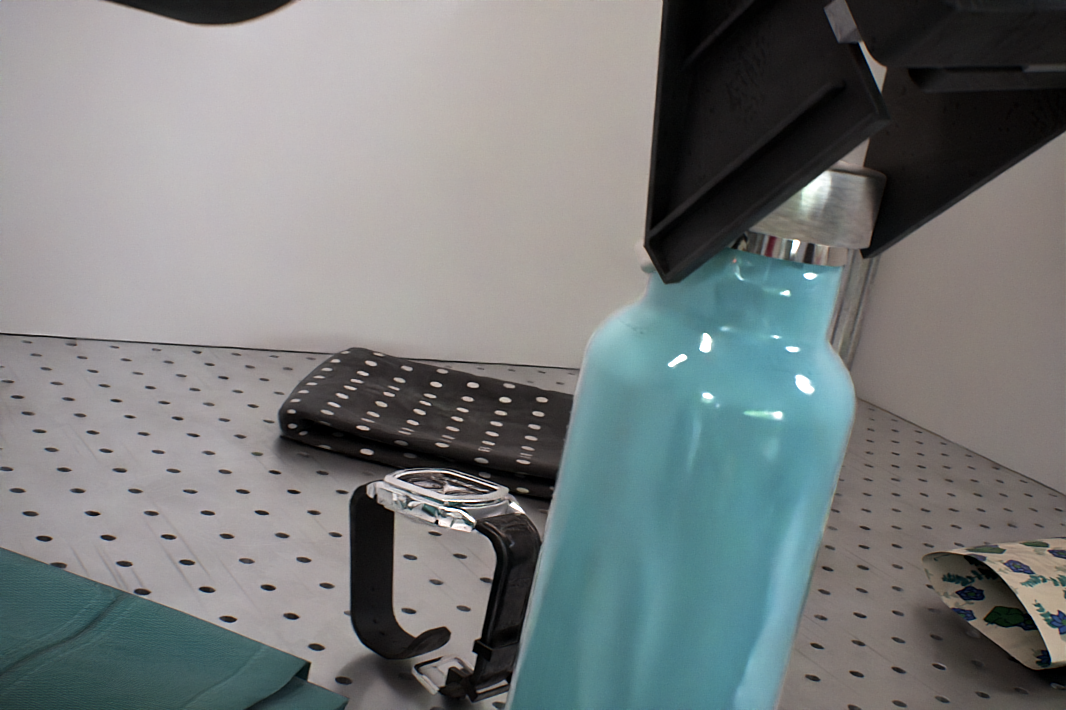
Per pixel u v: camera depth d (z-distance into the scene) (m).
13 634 0.446
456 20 0.918
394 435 0.745
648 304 0.350
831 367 0.344
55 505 0.604
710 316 0.337
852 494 0.877
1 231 0.814
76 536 0.578
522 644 0.373
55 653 0.437
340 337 0.943
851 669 0.612
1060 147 1.006
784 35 0.289
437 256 0.962
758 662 0.349
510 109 0.957
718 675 0.344
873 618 0.677
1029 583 0.669
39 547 0.561
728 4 0.301
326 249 0.919
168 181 0.854
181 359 0.858
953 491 0.934
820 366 0.341
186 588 0.553
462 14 0.919
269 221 0.894
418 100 0.921
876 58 0.251
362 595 0.534
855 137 0.276
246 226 0.887
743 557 0.337
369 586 0.537
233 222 0.882
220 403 0.790
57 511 0.599
